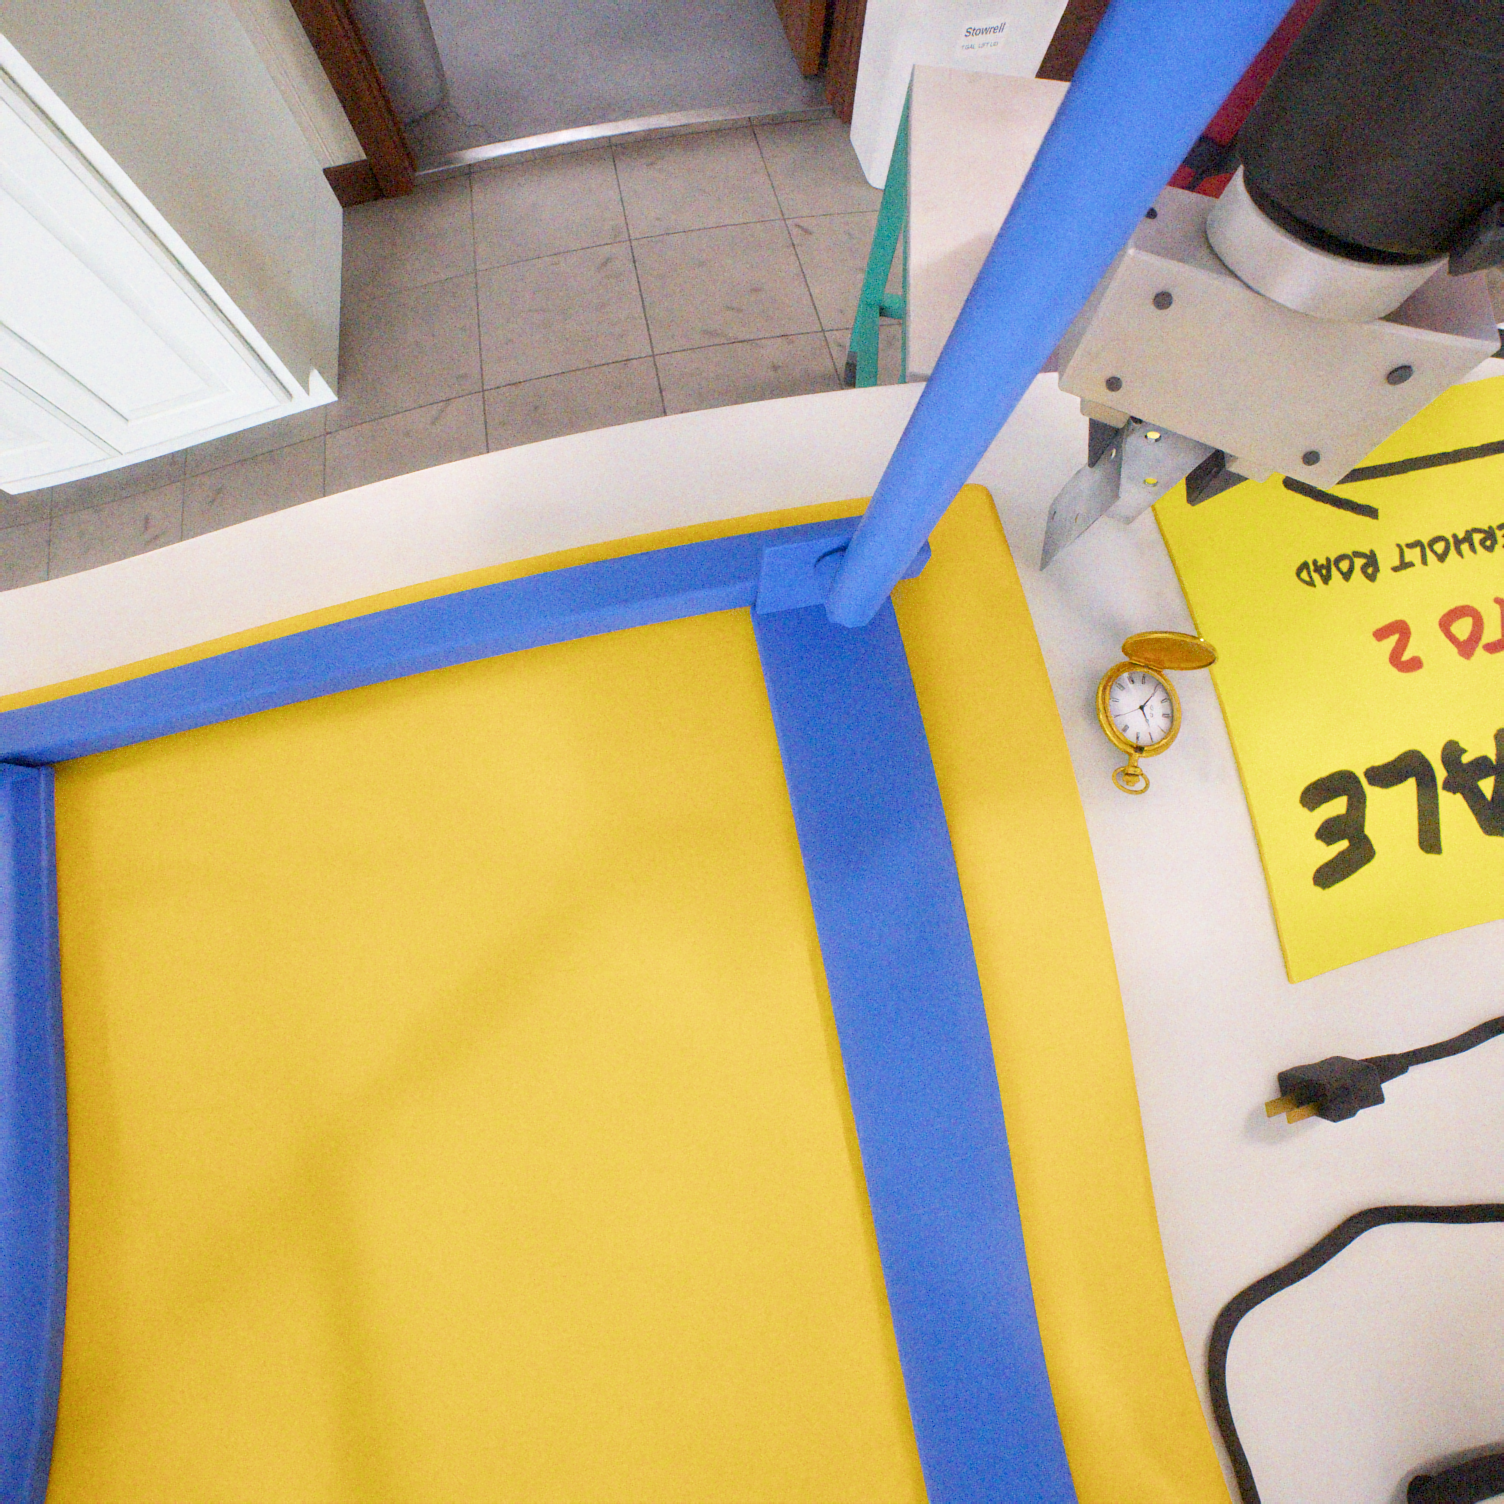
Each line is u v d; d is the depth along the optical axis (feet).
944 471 0.522
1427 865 1.030
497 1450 0.826
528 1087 0.922
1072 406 1.190
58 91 2.048
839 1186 0.899
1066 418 1.185
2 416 3.005
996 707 1.015
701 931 0.961
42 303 2.540
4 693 1.094
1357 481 1.159
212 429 3.811
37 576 3.739
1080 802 1.002
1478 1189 0.952
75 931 0.950
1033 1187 0.895
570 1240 0.883
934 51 3.330
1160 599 1.124
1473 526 1.144
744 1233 0.887
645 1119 0.916
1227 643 1.098
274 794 0.991
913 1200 0.871
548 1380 0.845
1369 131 0.501
